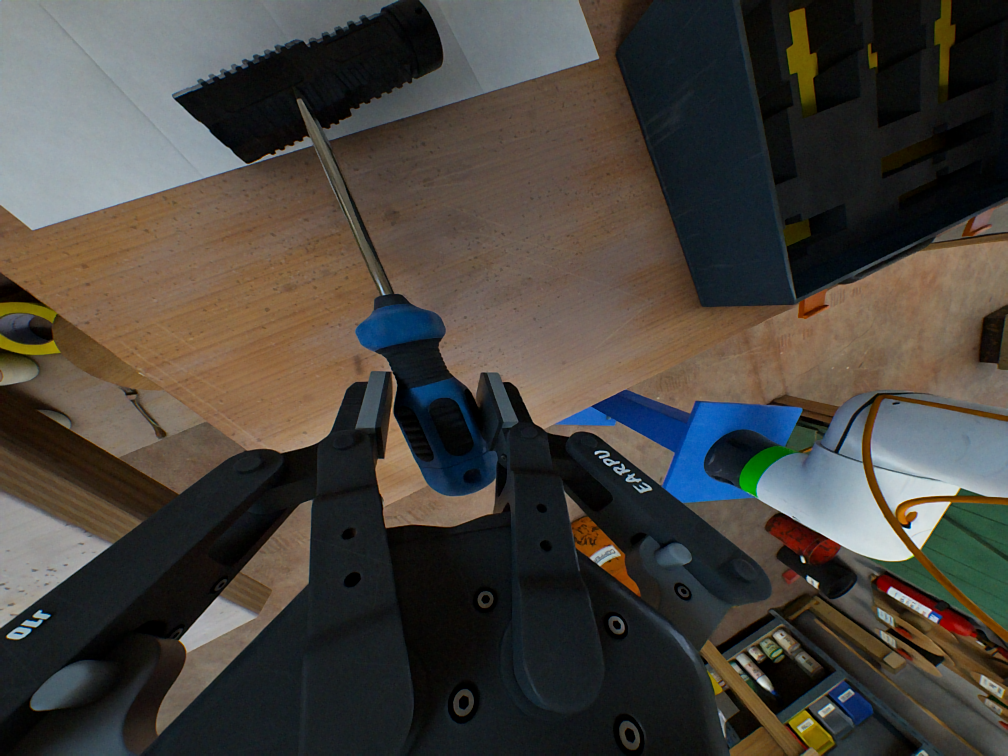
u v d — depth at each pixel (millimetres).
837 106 234
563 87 211
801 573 1964
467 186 213
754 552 2022
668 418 734
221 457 957
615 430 1373
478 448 114
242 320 200
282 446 230
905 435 354
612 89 220
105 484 218
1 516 148
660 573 69
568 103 215
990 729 1768
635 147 237
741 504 1818
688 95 193
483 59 194
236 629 1147
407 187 203
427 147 200
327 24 170
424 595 53
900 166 306
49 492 159
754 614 2288
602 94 219
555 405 287
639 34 193
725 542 71
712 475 607
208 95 143
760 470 519
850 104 237
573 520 1468
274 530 75
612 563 1196
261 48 166
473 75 195
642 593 70
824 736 1857
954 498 270
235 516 60
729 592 63
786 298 226
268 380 214
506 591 56
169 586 51
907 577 1350
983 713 1791
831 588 1937
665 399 1401
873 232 284
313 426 232
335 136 185
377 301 112
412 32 158
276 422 224
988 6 257
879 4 241
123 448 713
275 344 209
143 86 158
